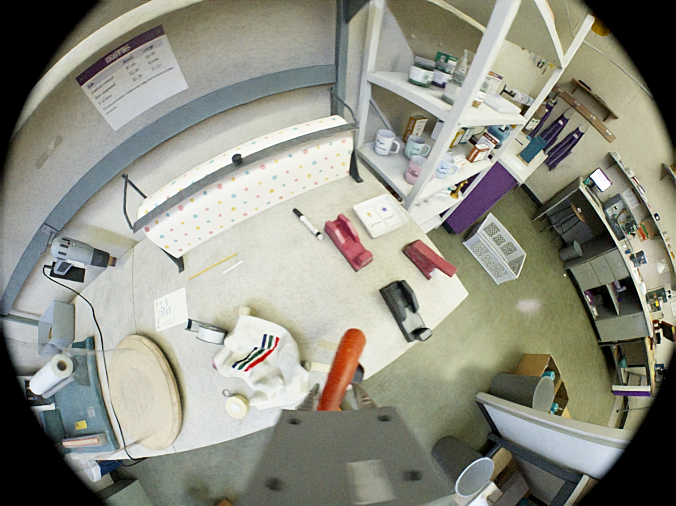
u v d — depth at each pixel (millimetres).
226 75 286
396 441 70
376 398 990
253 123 452
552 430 294
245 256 454
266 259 454
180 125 290
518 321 1206
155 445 167
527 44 229
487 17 203
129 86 152
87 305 313
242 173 354
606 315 870
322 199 543
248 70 305
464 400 944
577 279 1272
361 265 424
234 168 322
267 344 344
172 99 250
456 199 1117
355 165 532
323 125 397
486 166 780
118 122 188
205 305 389
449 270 378
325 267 452
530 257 1520
